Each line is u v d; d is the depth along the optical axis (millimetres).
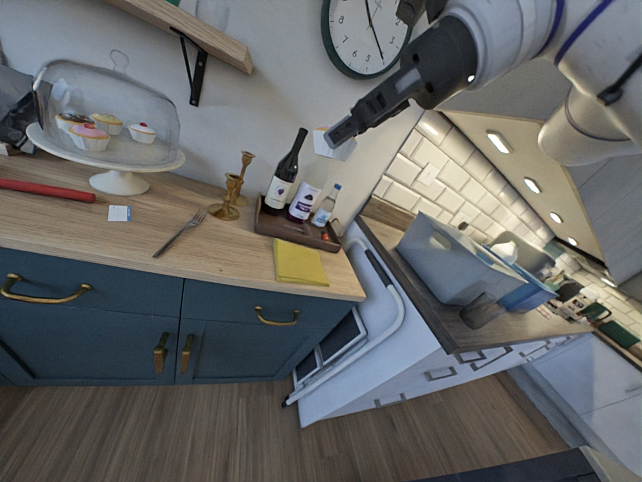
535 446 1306
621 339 1720
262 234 569
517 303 734
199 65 468
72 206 341
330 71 542
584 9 121
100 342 458
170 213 458
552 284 1920
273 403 886
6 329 366
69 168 413
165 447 620
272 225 620
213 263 401
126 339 471
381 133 687
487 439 1195
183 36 319
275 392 928
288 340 646
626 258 1179
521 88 401
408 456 929
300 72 529
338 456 818
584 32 126
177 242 399
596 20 118
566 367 1816
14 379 473
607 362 1590
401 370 511
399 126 683
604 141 174
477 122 580
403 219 949
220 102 533
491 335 521
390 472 842
